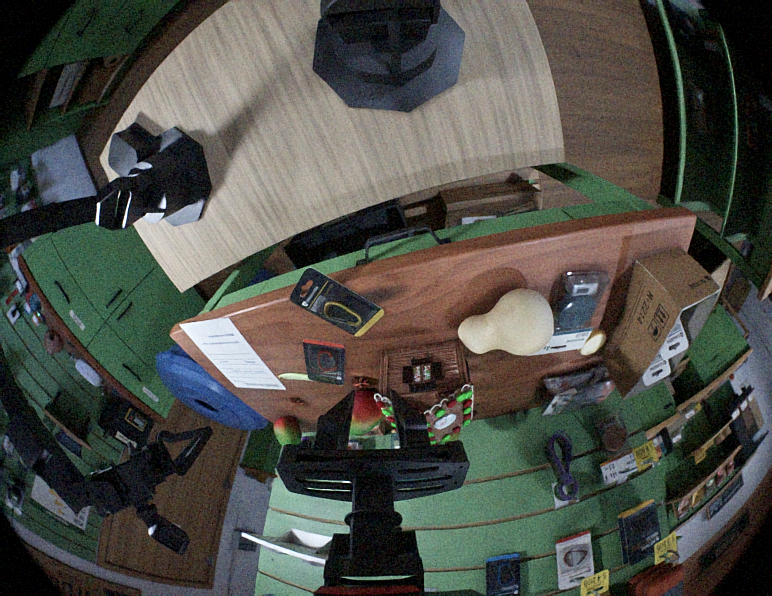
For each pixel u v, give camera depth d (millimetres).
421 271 272
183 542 123
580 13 283
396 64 181
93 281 606
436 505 412
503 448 459
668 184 678
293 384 457
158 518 125
